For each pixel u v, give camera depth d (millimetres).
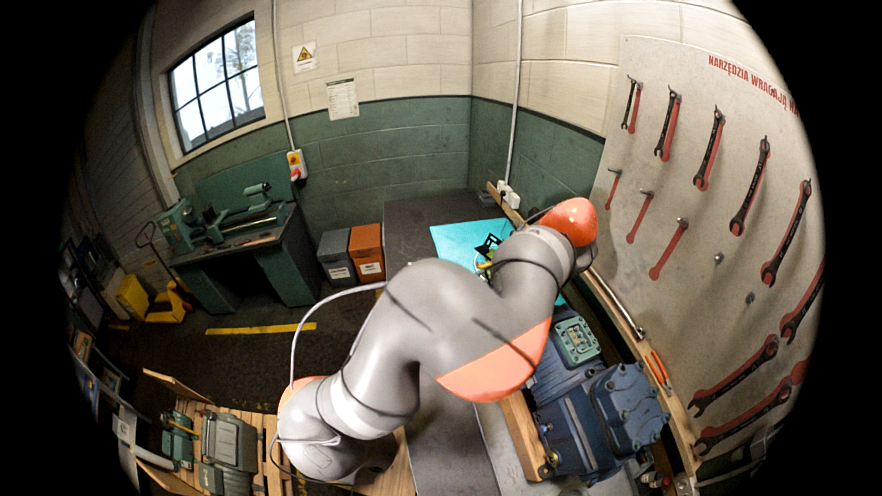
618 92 442
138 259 1272
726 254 240
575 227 450
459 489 411
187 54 587
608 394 268
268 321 1733
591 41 447
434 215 1379
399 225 1306
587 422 305
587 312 773
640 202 492
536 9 586
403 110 1572
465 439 527
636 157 467
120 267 1129
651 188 443
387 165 1846
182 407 792
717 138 202
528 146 1041
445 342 239
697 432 216
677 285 393
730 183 202
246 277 2053
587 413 309
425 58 1327
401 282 286
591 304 781
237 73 1014
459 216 1369
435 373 253
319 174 1740
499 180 1453
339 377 305
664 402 336
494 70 1136
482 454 490
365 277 2060
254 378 1308
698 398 243
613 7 282
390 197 2048
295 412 323
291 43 978
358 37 1109
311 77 1215
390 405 272
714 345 255
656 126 366
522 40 782
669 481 203
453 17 1123
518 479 417
